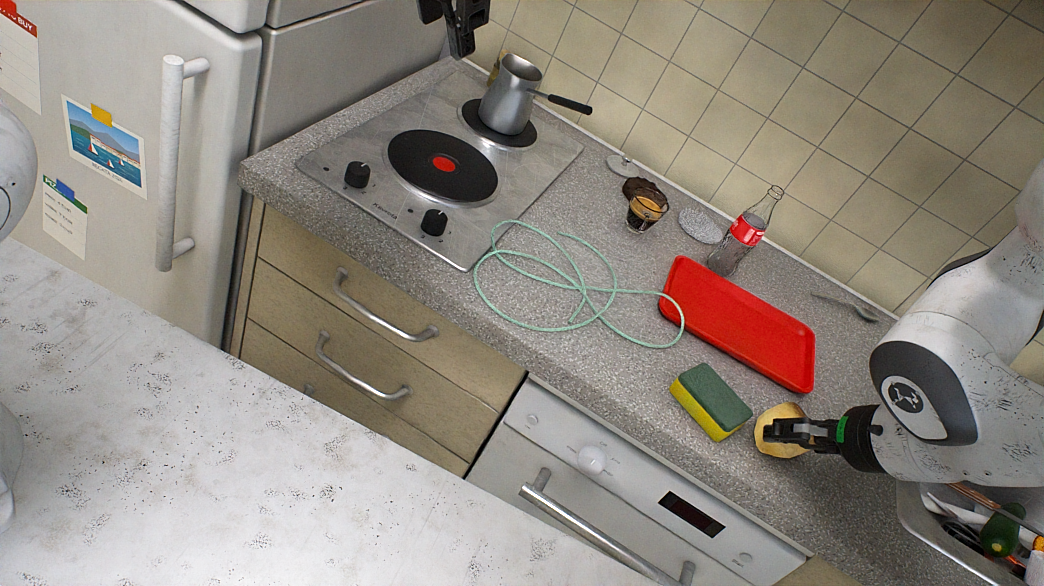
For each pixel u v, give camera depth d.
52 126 1.034
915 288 1.264
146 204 1.039
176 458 0.598
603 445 0.959
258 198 0.949
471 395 1.042
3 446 0.518
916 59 1.082
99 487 0.559
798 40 1.134
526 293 0.958
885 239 1.241
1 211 0.307
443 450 1.137
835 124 1.177
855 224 1.248
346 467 0.651
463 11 0.528
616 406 0.880
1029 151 1.084
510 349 0.904
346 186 0.965
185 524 0.563
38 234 1.203
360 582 0.583
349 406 1.179
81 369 0.622
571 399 0.947
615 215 1.190
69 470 0.559
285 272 1.067
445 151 1.106
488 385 1.014
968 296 0.633
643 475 0.958
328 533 0.601
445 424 1.100
